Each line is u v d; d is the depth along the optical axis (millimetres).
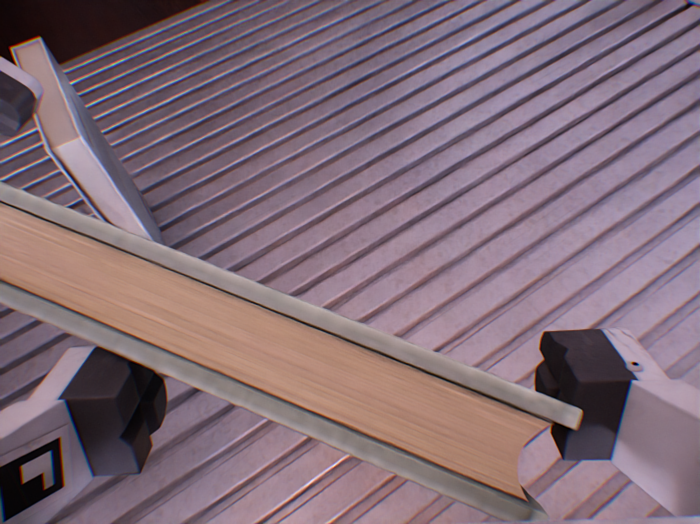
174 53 723
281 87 656
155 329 93
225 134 617
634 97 589
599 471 380
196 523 397
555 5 698
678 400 79
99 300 94
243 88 662
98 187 374
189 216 563
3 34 2118
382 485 395
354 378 88
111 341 90
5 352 481
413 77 643
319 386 88
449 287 476
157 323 93
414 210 528
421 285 494
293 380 89
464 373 84
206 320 92
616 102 587
